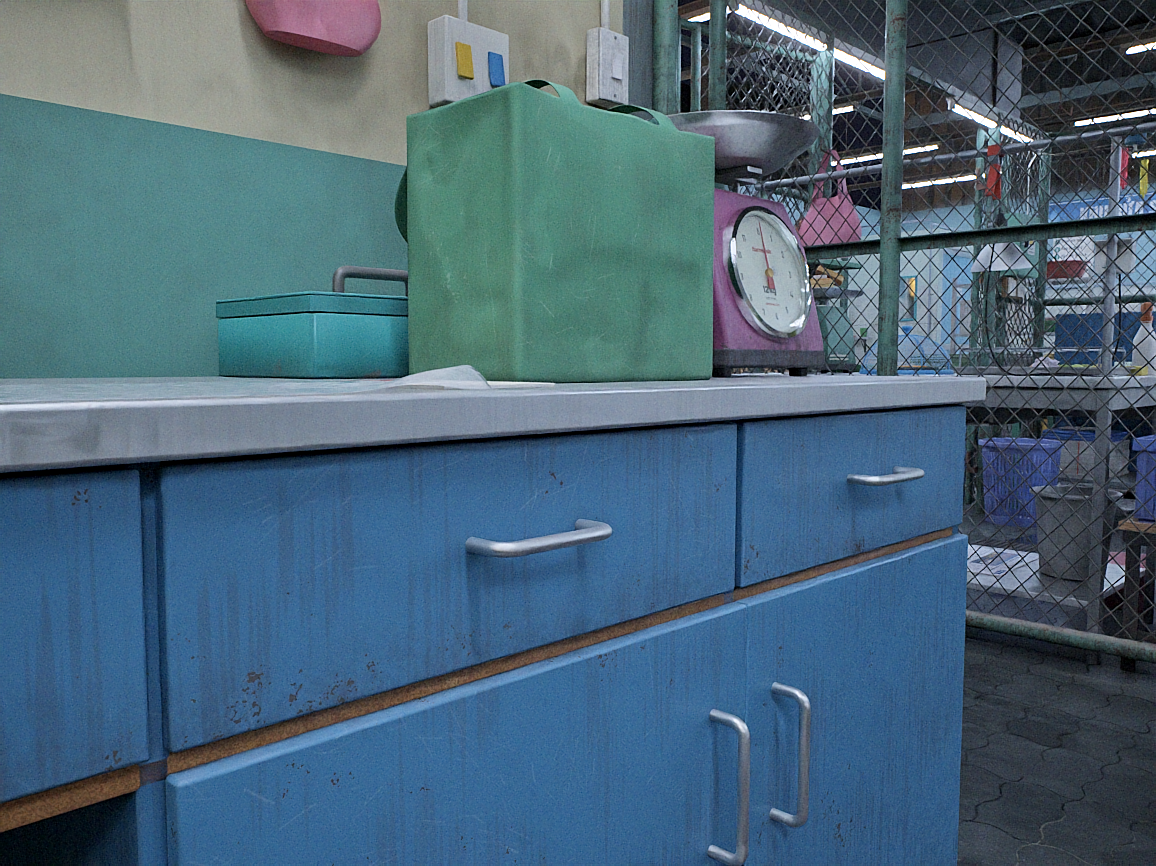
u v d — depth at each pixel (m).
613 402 0.677
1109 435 2.504
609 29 1.608
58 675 0.438
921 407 1.092
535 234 0.765
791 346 1.187
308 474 0.523
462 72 1.340
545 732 0.655
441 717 0.589
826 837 0.947
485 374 0.790
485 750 0.617
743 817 0.775
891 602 1.020
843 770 0.964
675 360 0.904
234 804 0.494
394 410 0.545
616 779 0.712
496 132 0.765
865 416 0.972
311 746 0.525
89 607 0.446
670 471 0.750
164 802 0.487
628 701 0.717
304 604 0.526
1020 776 1.858
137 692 0.464
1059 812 1.710
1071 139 2.522
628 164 0.834
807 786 0.842
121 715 0.459
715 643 0.793
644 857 0.741
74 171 1.044
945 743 1.143
